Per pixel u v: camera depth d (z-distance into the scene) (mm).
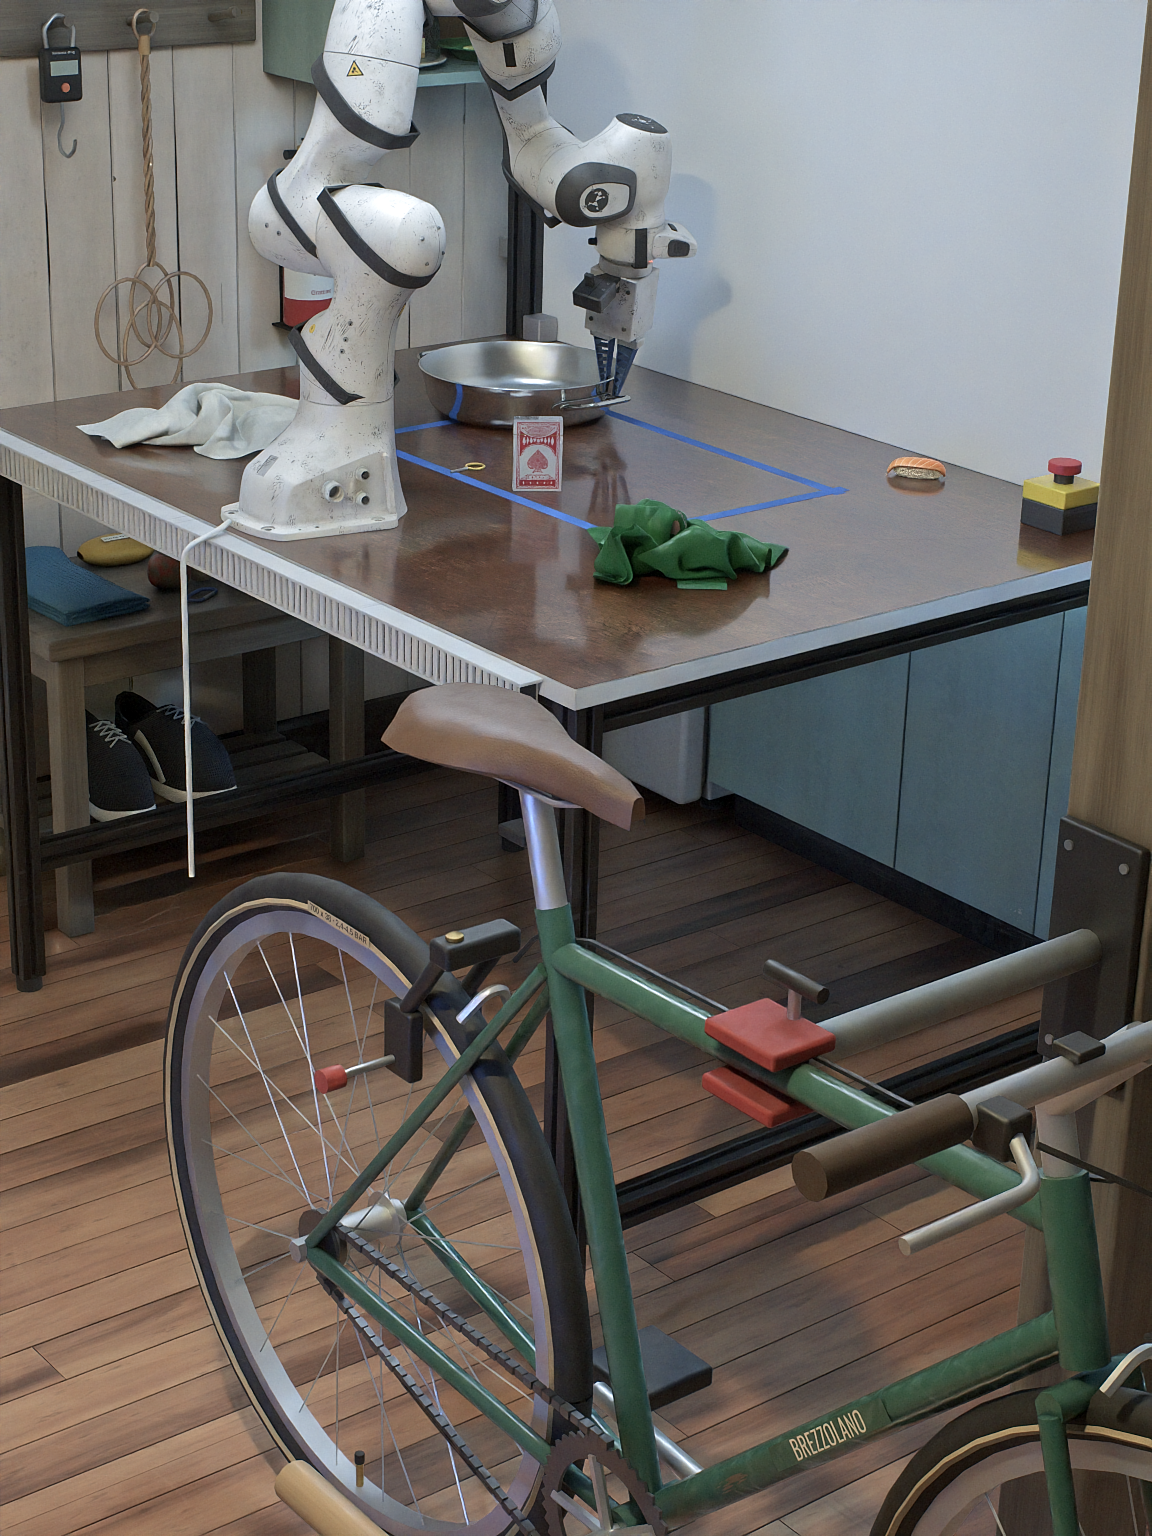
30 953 3952
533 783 2197
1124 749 2230
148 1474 2929
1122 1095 2314
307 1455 2795
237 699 4628
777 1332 3214
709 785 4618
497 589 3046
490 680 2814
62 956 4086
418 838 4534
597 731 2806
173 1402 3051
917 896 4306
